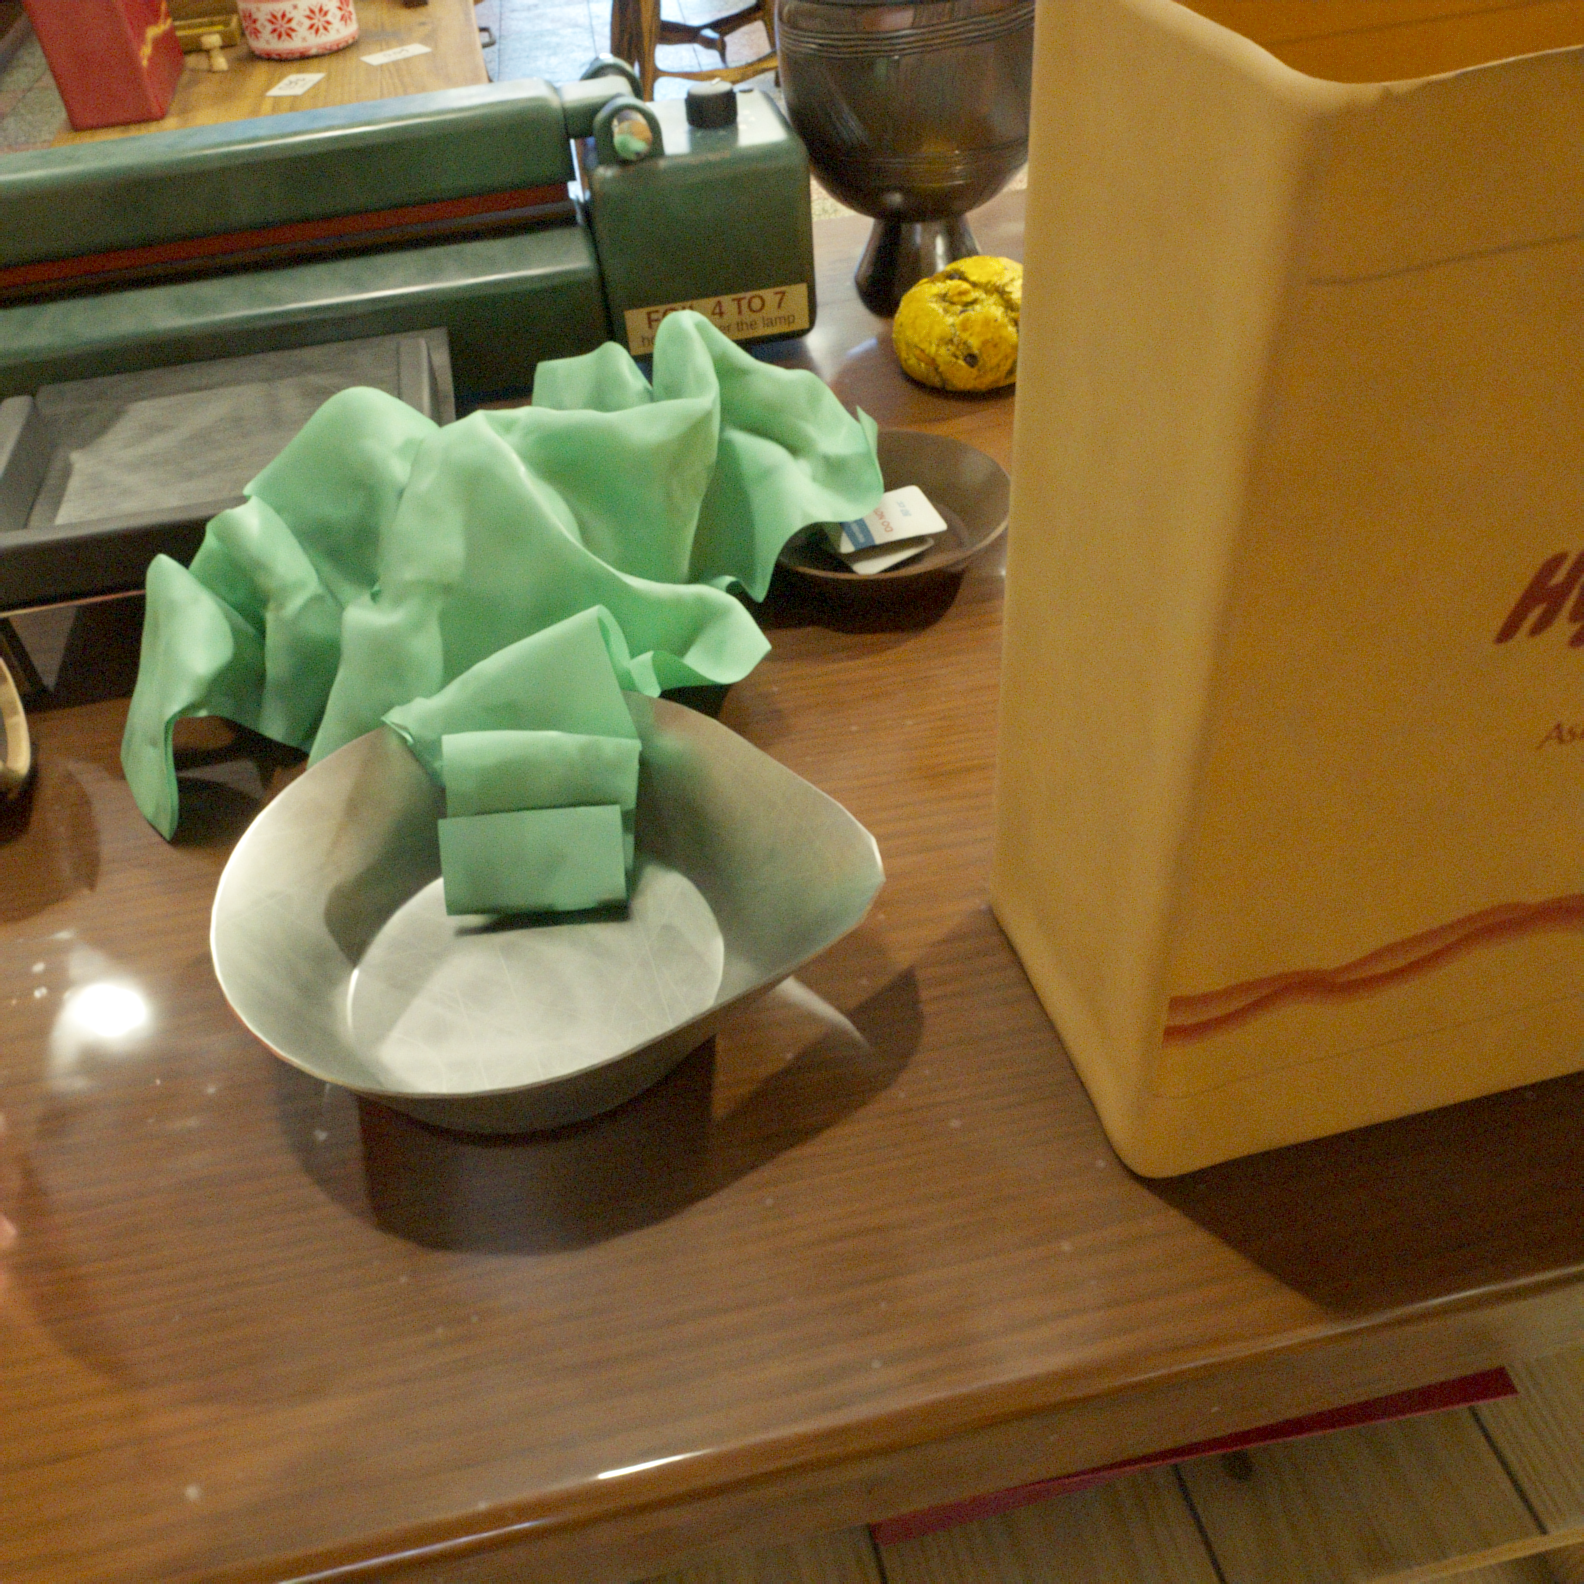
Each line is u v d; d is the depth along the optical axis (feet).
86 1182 1.116
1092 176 0.758
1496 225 0.592
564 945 1.255
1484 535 0.704
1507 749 0.818
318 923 1.226
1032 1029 1.163
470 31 5.976
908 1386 0.950
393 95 5.357
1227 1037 0.943
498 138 1.917
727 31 12.453
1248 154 0.604
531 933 1.269
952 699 1.495
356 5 6.461
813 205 10.762
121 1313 1.030
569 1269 1.031
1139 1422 0.990
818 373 2.086
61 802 1.467
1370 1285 0.982
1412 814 0.836
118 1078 1.192
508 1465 0.930
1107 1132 1.067
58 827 1.437
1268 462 0.648
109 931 1.322
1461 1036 1.019
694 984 1.210
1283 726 0.755
